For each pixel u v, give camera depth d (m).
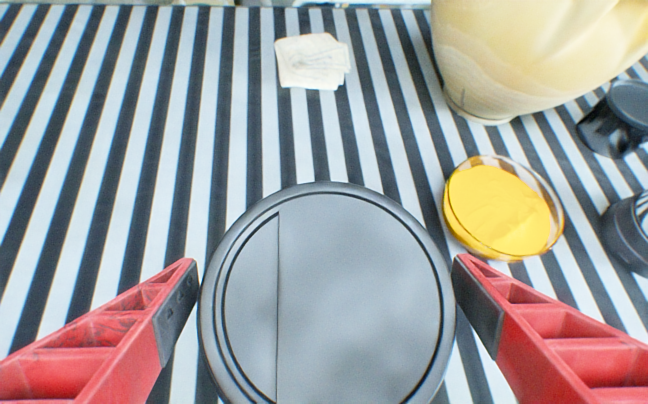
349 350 0.102
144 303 0.104
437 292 0.109
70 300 0.383
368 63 0.619
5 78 0.539
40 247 0.410
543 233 0.419
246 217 0.115
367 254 0.113
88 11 0.634
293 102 0.558
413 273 0.111
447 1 0.418
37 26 0.604
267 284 0.112
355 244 0.114
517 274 0.438
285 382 0.098
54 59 0.567
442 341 0.102
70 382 0.078
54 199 0.443
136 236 0.426
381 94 0.582
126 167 0.474
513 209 0.424
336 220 0.117
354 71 0.606
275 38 0.635
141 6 0.653
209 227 0.439
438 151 0.529
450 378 0.372
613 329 0.083
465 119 0.567
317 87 0.570
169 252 0.419
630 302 0.430
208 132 0.515
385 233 0.116
